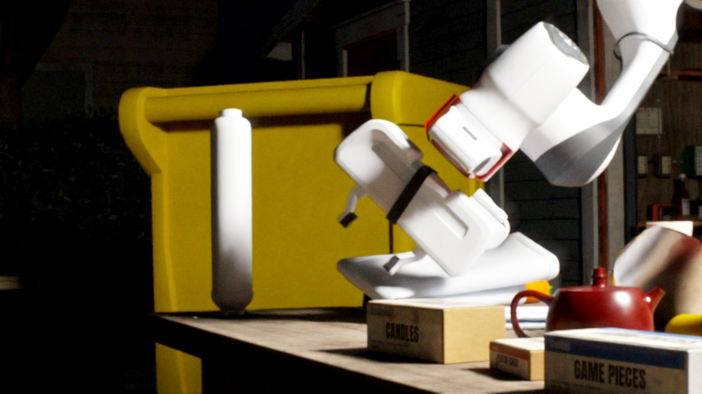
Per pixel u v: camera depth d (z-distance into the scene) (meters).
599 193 5.295
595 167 1.465
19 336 8.079
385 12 7.279
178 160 3.573
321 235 3.403
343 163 1.446
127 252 8.439
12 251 8.159
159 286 3.572
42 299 6.164
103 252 8.380
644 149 6.259
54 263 5.193
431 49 6.790
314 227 3.411
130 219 8.366
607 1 1.567
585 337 0.808
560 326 1.122
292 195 3.437
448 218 1.426
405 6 7.027
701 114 6.396
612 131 1.466
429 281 1.471
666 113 6.315
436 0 6.727
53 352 7.630
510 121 1.391
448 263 1.423
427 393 0.878
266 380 1.209
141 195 8.432
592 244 5.285
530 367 0.909
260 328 1.416
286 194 3.443
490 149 1.383
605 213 5.297
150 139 3.511
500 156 1.400
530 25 5.822
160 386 3.571
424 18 6.871
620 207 5.305
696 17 6.544
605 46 5.304
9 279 5.021
